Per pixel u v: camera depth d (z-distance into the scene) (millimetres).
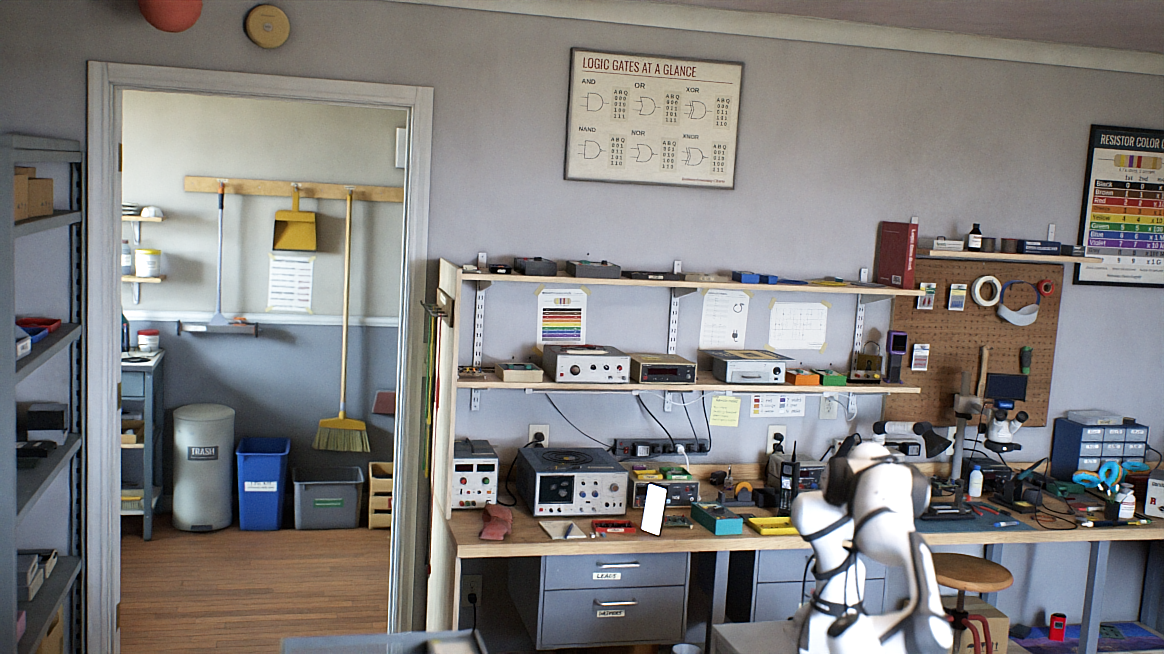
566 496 3514
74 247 3451
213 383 5784
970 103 4150
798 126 3998
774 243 4038
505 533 3261
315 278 5835
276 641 4323
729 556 3681
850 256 4119
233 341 5779
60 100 3404
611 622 3388
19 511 2740
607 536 3358
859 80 4030
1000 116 4188
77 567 3497
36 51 3370
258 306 5785
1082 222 4320
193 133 5591
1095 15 3520
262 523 5594
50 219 2990
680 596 3432
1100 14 3496
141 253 5460
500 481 3889
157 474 5732
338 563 5209
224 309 5746
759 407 4113
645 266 3932
